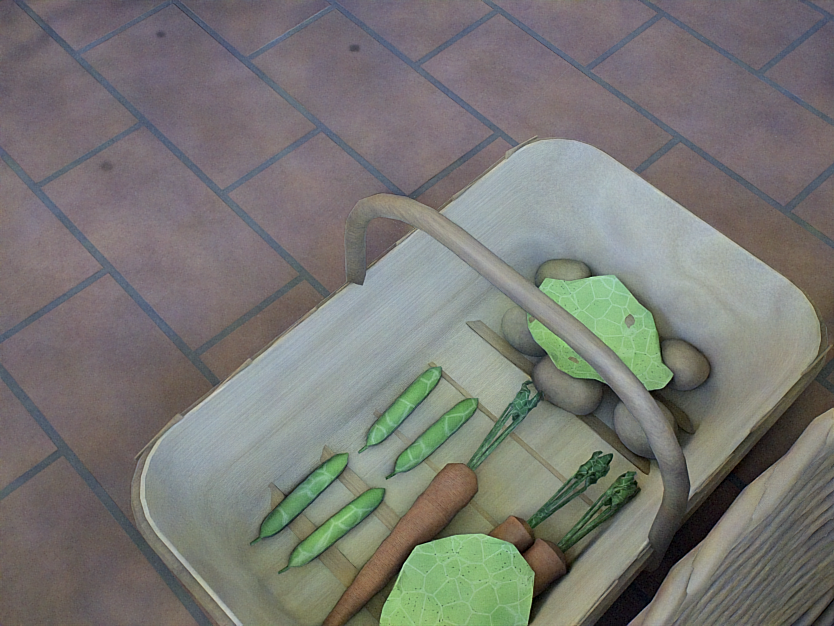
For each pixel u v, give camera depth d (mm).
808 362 647
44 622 666
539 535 694
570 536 673
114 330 786
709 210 851
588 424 737
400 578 655
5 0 987
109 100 918
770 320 698
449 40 961
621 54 951
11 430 740
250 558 680
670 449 504
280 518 686
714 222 845
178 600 673
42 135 894
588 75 936
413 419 741
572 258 801
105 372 766
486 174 731
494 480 715
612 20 976
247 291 806
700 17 978
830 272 818
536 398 713
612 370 495
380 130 899
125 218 845
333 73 937
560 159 757
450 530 696
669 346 742
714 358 745
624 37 963
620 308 751
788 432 741
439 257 731
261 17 977
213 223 843
